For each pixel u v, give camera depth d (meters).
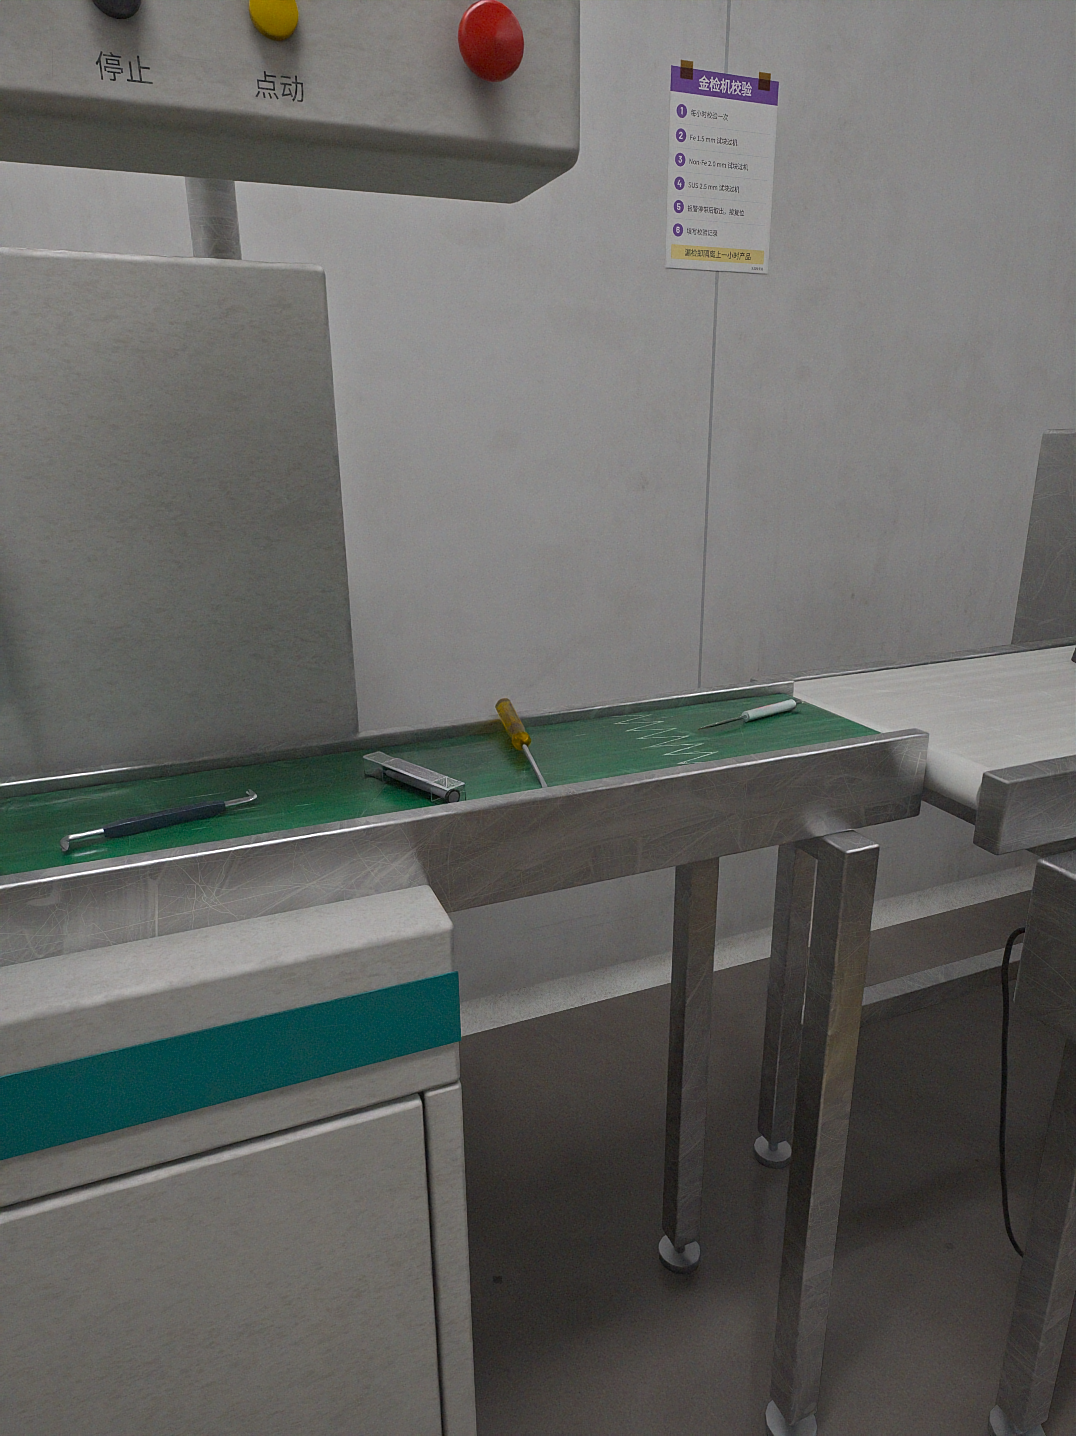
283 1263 0.686
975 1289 1.272
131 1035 0.597
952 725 0.989
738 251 1.621
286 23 0.504
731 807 0.817
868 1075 1.692
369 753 0.879
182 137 0.522
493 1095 1.650
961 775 0.875
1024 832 0.849
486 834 0.730
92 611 0.809
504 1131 1.566
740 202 1.597
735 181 1.583
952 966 1.567
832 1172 0.960
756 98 1.557
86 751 0.839
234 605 0.853
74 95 0.483
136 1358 0.660
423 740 0.914
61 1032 0.579
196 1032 0.612
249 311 0.790
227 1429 0.709
